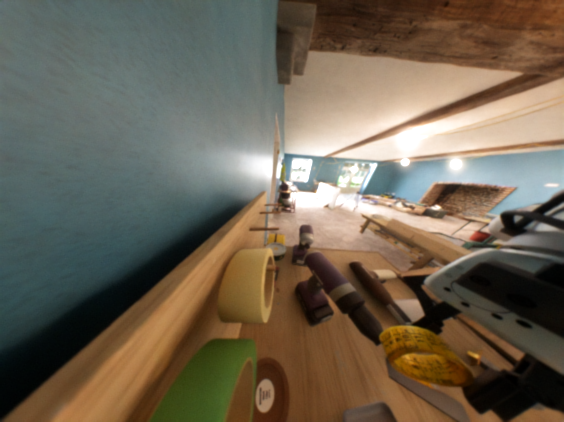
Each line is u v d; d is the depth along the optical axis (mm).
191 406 60
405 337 116
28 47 60
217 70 204
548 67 799
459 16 621
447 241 1192
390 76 1131
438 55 774
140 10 99
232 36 235
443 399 232
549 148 2679
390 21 640
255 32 348
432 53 766
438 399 232
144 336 63
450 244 1142
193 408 59
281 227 2313
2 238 60
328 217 3061
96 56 80
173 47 128
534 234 119
